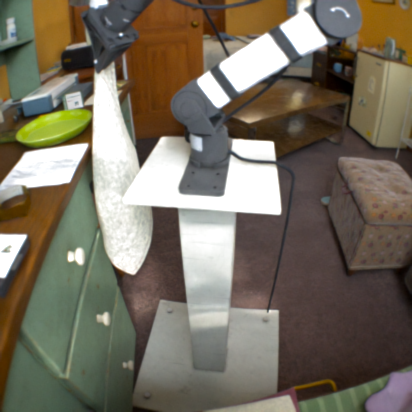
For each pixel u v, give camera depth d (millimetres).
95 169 598
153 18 1916
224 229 559
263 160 523
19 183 490
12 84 1077
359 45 2638
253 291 1235
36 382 325
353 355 939
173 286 1267
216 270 626
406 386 417
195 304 708
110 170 590
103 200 622
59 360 383
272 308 1158
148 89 2253
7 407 235
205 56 3487
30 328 320
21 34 950
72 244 515
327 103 1974
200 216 549
